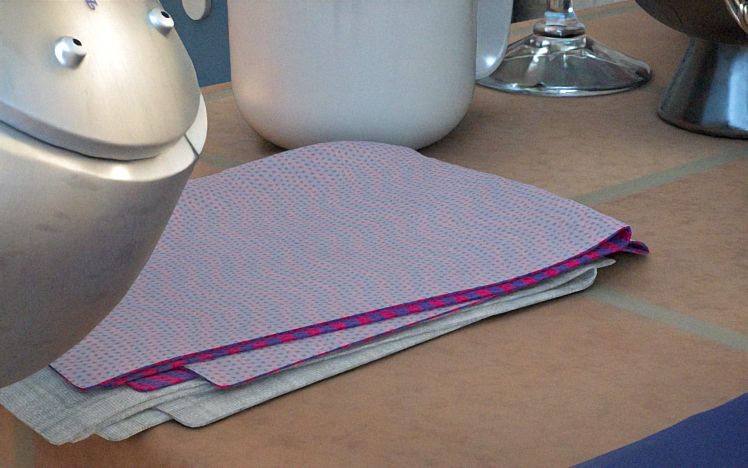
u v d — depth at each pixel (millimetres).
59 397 483
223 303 529
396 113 672
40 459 509
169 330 509
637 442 415
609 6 954
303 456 455
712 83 722
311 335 510
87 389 480
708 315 544
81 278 270
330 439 464
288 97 673
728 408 428
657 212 635
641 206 641
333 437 465
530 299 549
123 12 283
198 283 544
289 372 498
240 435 466
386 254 568
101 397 480
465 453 456
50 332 274
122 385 485
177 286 542
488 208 594
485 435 466
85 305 275
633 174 676
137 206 275
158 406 477
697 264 585
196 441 463
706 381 498
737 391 491
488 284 544
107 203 269
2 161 258
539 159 695
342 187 623
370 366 508
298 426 471
